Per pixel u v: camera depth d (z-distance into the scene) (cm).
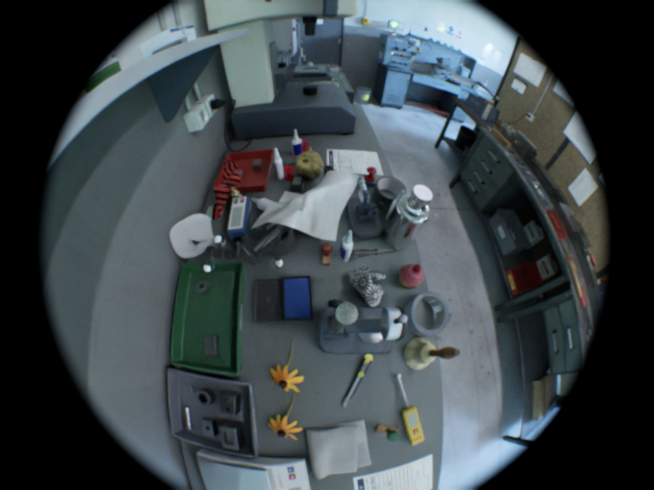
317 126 77.0
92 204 19.2
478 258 148.6
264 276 50.5
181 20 23.2
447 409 91.0
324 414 34.6
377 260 53.4
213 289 47.6
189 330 41.8
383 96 260.6
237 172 66.8
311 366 40.2
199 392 32.1
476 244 155.7
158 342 35.3
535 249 132.0
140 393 23.2
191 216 52.7
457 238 158.1
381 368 40.0
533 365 80.1
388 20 175.2
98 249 21.2
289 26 123.7
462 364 106.7
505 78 112.8
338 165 71.4
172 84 28.4
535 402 60.6
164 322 39.4
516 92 107.8
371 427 32.7
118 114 20.4
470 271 142.5
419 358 37.1
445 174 200.9
